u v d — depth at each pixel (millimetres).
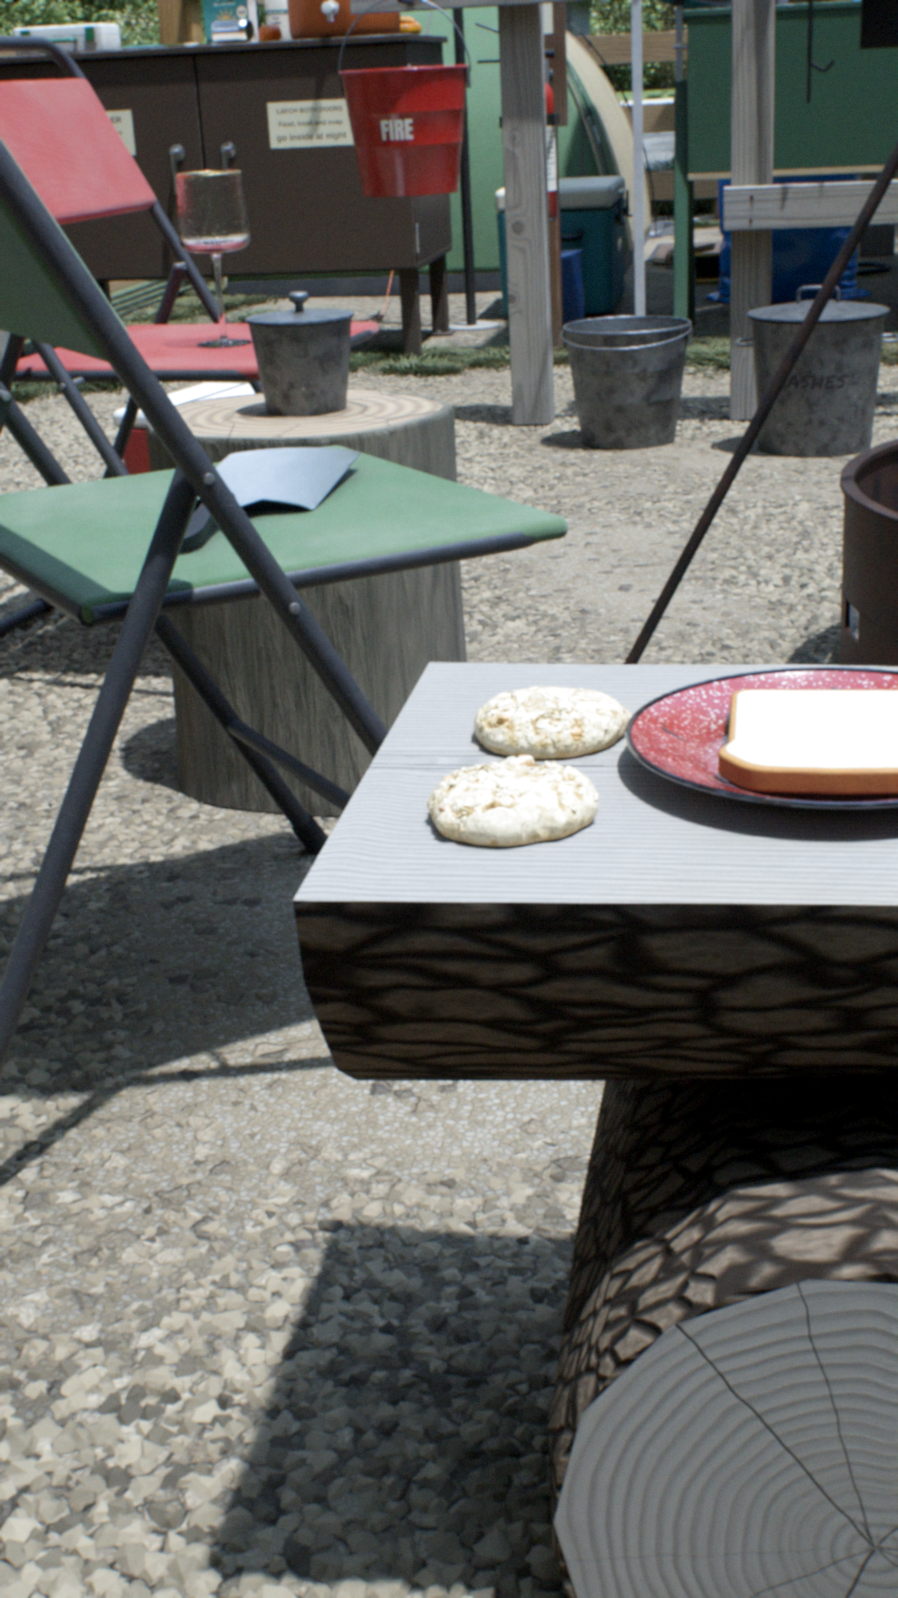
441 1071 876
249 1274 1296
